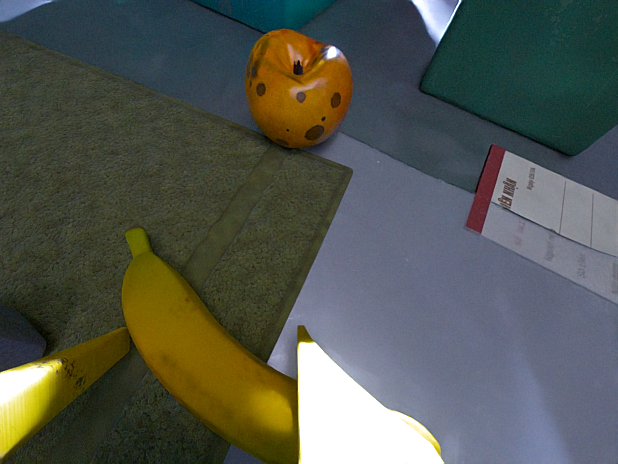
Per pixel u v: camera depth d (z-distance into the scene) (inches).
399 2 14.67
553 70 8.66
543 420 5.92
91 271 6.18
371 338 6.33
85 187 7.17
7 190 6.89
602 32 7.58
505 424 5.81
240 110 9.42
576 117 9.22
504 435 5.71
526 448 5.64
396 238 7.67
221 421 4.12
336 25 12.81
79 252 6.36
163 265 5.45
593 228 8.51
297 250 6.99
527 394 6.13
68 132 7.95
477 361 6.35
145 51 10.35
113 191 7.21
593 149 10.56
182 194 7.39
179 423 5.07
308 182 8.05
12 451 3.14
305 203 7.69
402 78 11.38
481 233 7.92
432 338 6.48
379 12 13.88
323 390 3.07
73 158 7.55
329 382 3.25
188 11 11.98
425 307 6.82
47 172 7.26
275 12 10.85
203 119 8.79
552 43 8.22
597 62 8.08
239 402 4.20
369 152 9.14
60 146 7.69
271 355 5.93
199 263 6.54
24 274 6.00
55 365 3.72
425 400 5.85
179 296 5.02
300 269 6.75
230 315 6.07
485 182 8.89
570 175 9.72
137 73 9.72
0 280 5.89
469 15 8.64
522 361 6.46
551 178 9.36
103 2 11.58
